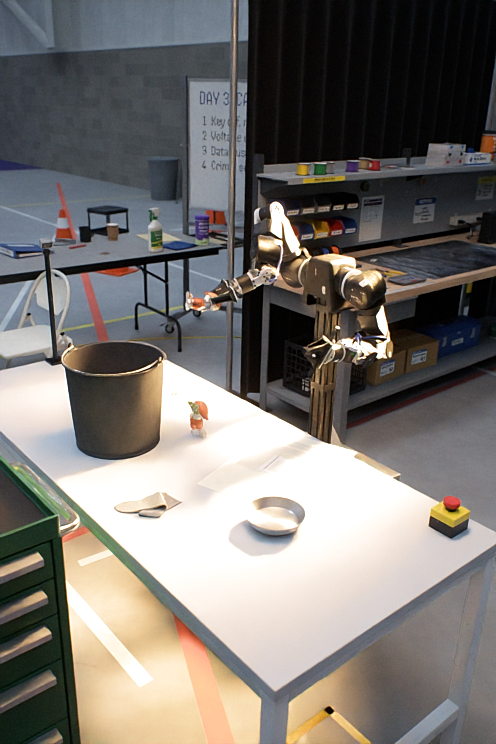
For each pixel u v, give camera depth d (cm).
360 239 410.9
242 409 229.3
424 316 507.0
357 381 387.8
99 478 185.9
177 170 1227.6
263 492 181.3
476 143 490.4
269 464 195.1
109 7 1304.3
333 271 216.0
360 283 207.7
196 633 141.3
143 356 209.5
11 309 579.2
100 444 193.5
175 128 1204.2
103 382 184.6
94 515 169.5
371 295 207.9
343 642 132.0
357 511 174.2
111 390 185.7
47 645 142.4
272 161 369.4
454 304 535.2
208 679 217.3
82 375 185.4
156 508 171.7
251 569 151.7
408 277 358.4
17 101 1673.7
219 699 210.2
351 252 415.3
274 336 418.4
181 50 1142.9
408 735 174.7
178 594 143.5
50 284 252.6
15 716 142.7
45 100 1559.2
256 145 366.4
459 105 461.4
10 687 139.5
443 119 455.2
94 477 186.3
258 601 142.1
